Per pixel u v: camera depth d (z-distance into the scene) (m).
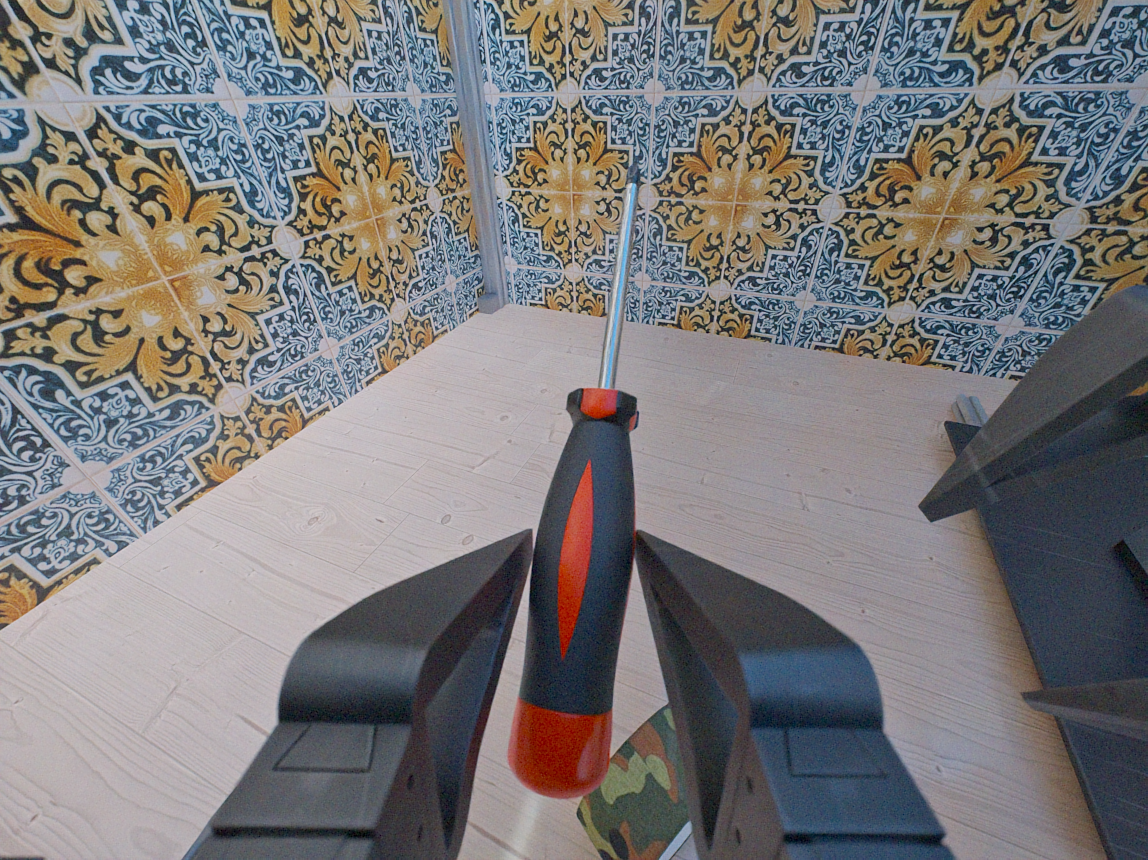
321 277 0.513
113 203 0.342
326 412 0.558
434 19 0.580
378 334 0.608
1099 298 0.528
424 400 0.581
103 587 0.364
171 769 0.265
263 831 0.052
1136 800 0.229
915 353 0.634
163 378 0.395
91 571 0.377
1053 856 0.232
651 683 0.301
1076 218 0.498
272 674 0.308
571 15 0.566
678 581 0.096
